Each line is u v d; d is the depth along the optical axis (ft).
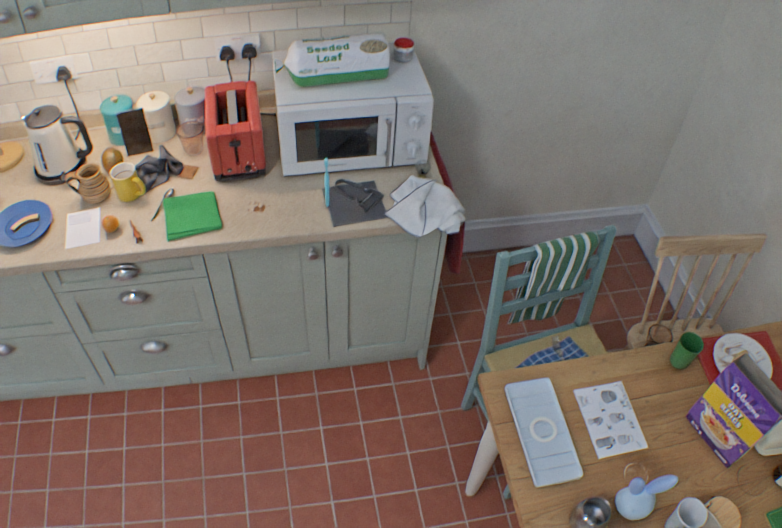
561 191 9.463
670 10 7.273
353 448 7.899
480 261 9.954
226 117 6.614
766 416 4.635
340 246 6.533
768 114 6.963
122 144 6.845
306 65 5.969
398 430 8.084
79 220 6.124
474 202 9.328
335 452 7.853
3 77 6.377
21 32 5.061
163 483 7.451
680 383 5.799
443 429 8.120
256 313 7.167
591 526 4.708
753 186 7.435
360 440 7.974
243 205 6.333
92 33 6.259
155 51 6.592
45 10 4.970
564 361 5.931
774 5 6.499
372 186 6.557
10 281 6.072
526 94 7.976
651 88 8.199
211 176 6.589
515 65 7.608
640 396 5.703
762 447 5.302
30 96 6.642
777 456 5.294
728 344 6.035
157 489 7.389
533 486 5.128
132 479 7.445
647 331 7.391
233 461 7.699
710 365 5.912
